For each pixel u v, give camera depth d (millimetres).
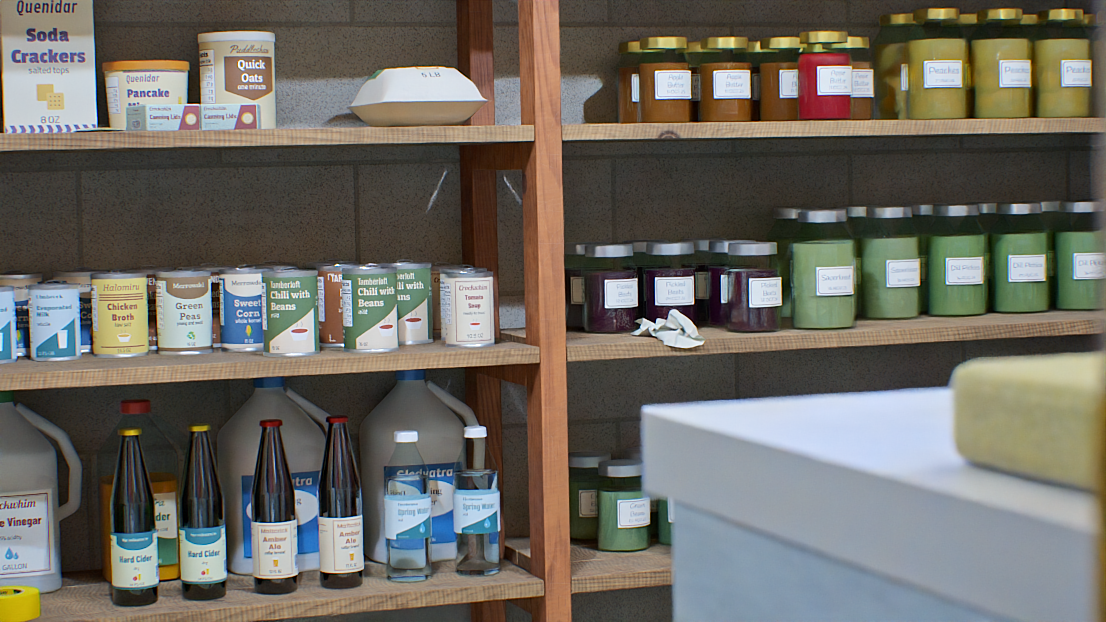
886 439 821
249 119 2875
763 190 3459
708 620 880
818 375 3510
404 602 2927
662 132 3012
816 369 3508
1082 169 3651
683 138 3024
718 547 868
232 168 3178
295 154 3207
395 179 3260
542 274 2964
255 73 3048
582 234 3363
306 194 3216
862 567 753
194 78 3152
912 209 3460
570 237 3356
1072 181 3646
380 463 3124
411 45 3256
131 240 3135
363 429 3181
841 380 3524
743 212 3450
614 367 3393
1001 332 3205
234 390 3197
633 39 3372
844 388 3527
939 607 701
